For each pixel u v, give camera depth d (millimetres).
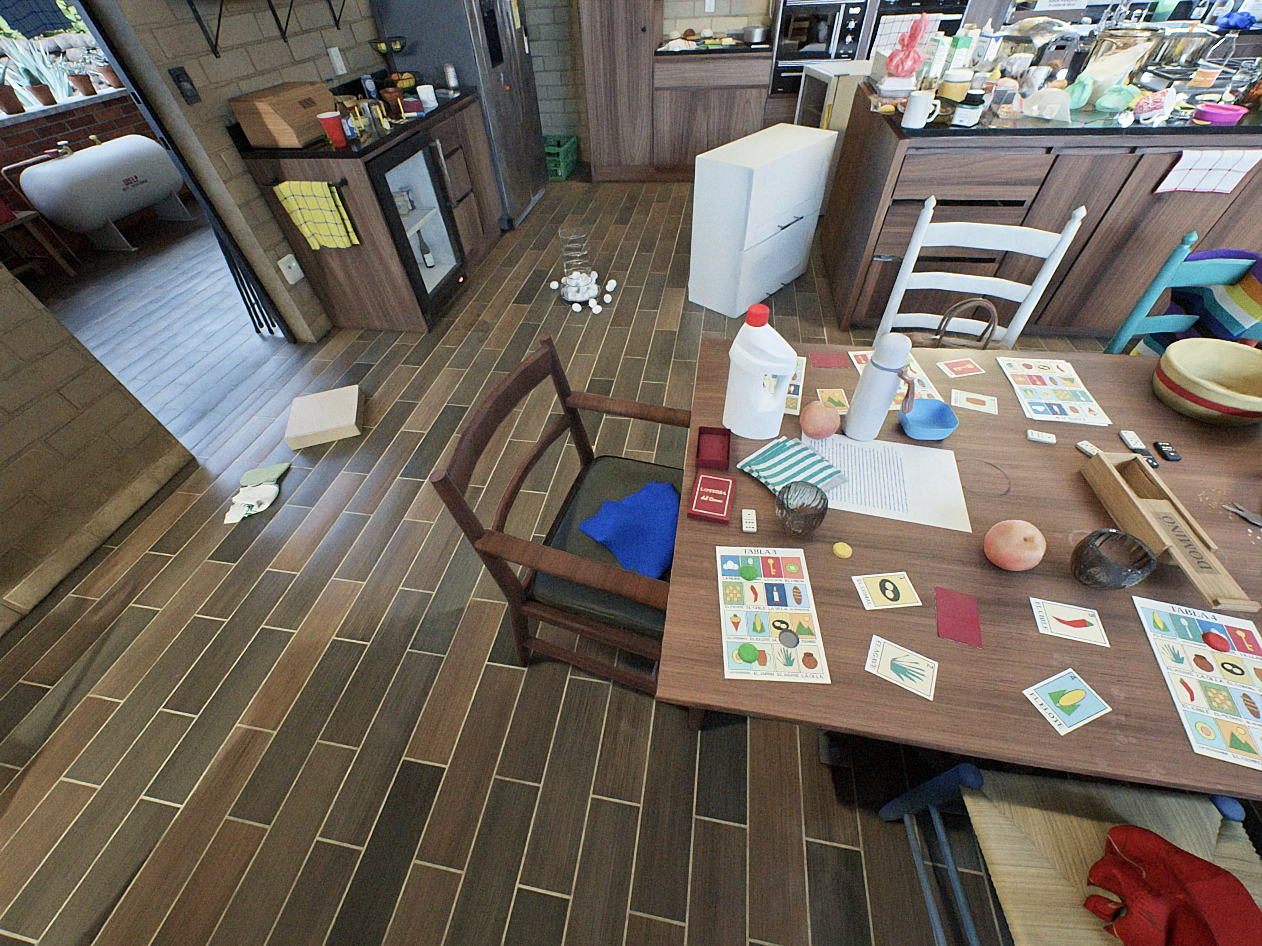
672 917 1103
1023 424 1040
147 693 1506
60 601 1745
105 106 4089
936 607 771
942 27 3394
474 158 3211
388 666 1527
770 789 1259
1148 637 723
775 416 1001
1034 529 771
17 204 3636
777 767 1291
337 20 2770
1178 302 1388
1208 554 761
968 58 2540
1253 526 844
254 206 2395
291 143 2252
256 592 1731
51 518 1753
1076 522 867
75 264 3825
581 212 4055
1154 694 671
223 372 2693
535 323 2885
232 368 2716
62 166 3543
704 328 2760
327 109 2375
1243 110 1866
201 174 2223
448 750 1357
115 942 1120
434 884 1162
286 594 1720
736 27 4049
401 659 1540
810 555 847
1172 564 800
